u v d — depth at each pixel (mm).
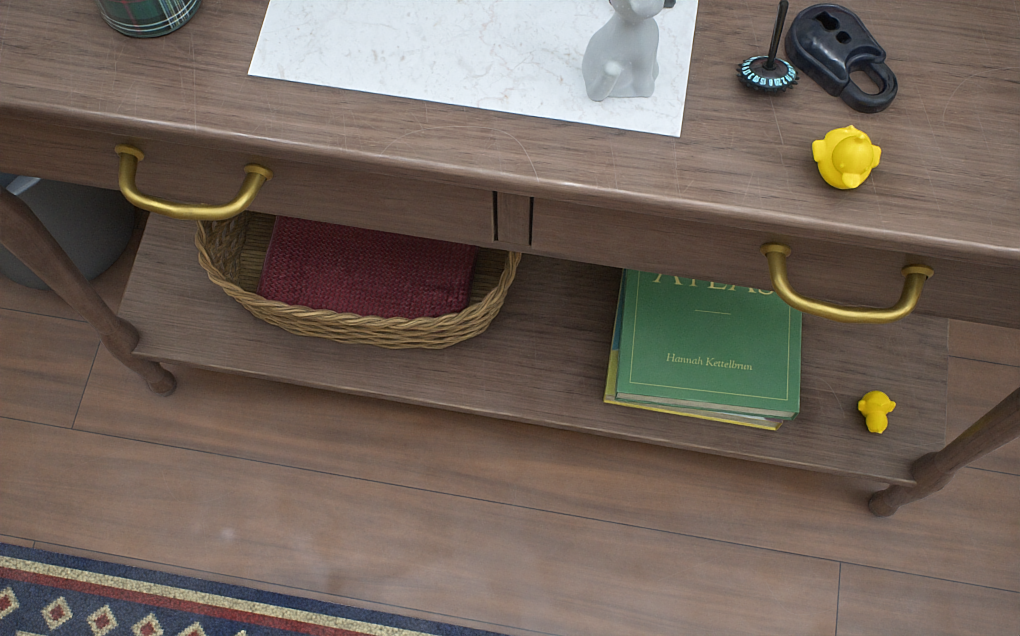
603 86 684
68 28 734
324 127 704
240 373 1310
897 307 740
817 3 732
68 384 1490
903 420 1268
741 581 1381
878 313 738
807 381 1286
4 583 1390
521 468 1438
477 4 734
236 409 1473
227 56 725
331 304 1307
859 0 733
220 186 826
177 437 1460
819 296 829
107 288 1540
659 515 1413
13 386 1490
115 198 1481
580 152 694
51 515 1425
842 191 682
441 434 1456
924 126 697
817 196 681
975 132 695
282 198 827
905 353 1297
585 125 701
